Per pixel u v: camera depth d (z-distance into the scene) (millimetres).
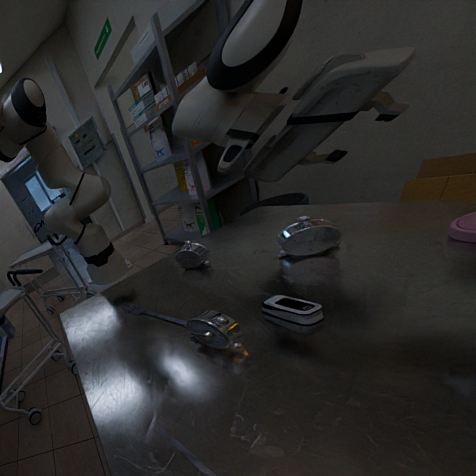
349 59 285
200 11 1187
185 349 386
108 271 729
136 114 1663
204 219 1559
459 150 750
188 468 262
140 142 2703
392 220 347
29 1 1761
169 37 1209
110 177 2906
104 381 437
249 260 458
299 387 259
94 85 2411
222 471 243
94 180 604
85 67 2377
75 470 1061
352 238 363
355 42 815
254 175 442
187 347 387
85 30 2062
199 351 368
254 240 495
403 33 726
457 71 683
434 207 325
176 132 468
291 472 215
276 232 474
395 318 256
